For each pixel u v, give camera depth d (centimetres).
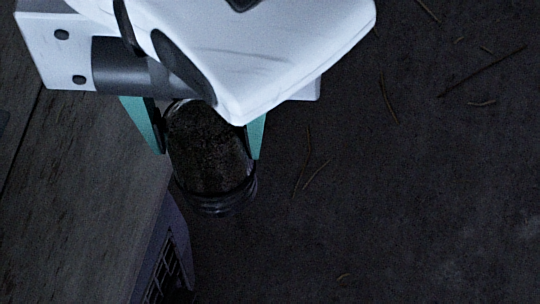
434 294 166.5
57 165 90.5
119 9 39.6
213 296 167.6
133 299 132.1
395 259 168.5
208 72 39.4
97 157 90.6
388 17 181.7
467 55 179.0
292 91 40.6
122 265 87.5
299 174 173.5
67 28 47.3
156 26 40.0
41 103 92.3
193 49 39.5
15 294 87.1
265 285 167.9
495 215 170.1
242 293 167.6
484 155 173.4
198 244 170.4
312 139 175.3
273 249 169.7
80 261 87.8
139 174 90.0
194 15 39.7
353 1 40.6
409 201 171.4
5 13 95.3
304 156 174.4
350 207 171.4
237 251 169.8
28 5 47.0
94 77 47.9
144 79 47.7
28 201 89.6
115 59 47.5
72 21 46.9
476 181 172.0
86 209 89.2
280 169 173.8
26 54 93.9
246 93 39.4
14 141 91.4
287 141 175.3
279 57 39.7
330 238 169.9
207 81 39.7
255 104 39.8
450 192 171.6
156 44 40.8
